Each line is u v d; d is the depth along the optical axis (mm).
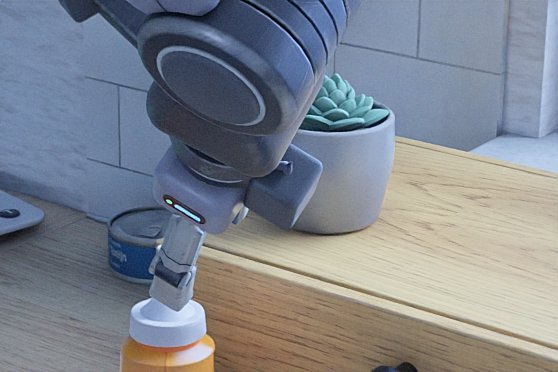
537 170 1098
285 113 516
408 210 1024
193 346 895
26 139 1518
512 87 1197
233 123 533
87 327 1259
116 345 1230
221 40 499
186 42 507
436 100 1227
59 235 1438
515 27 1182
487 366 855
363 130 959
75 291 1323
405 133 1252
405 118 1248
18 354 1213
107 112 1433
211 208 614
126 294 1319
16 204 1457
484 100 1202
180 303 708
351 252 957
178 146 598
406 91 1241
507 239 980
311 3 513
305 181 616
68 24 1446
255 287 936
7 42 1498
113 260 1351
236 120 529
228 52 500
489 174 1089
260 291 935
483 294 902
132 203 1445
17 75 1502
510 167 1105
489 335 855
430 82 1226
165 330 881
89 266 1373
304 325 922
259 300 937
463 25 1196
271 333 938
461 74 1208
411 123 1246
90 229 1452
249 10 503
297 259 946
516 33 1183
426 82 1228
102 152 1450
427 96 1231
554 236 986
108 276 1353
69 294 1318
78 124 1472
